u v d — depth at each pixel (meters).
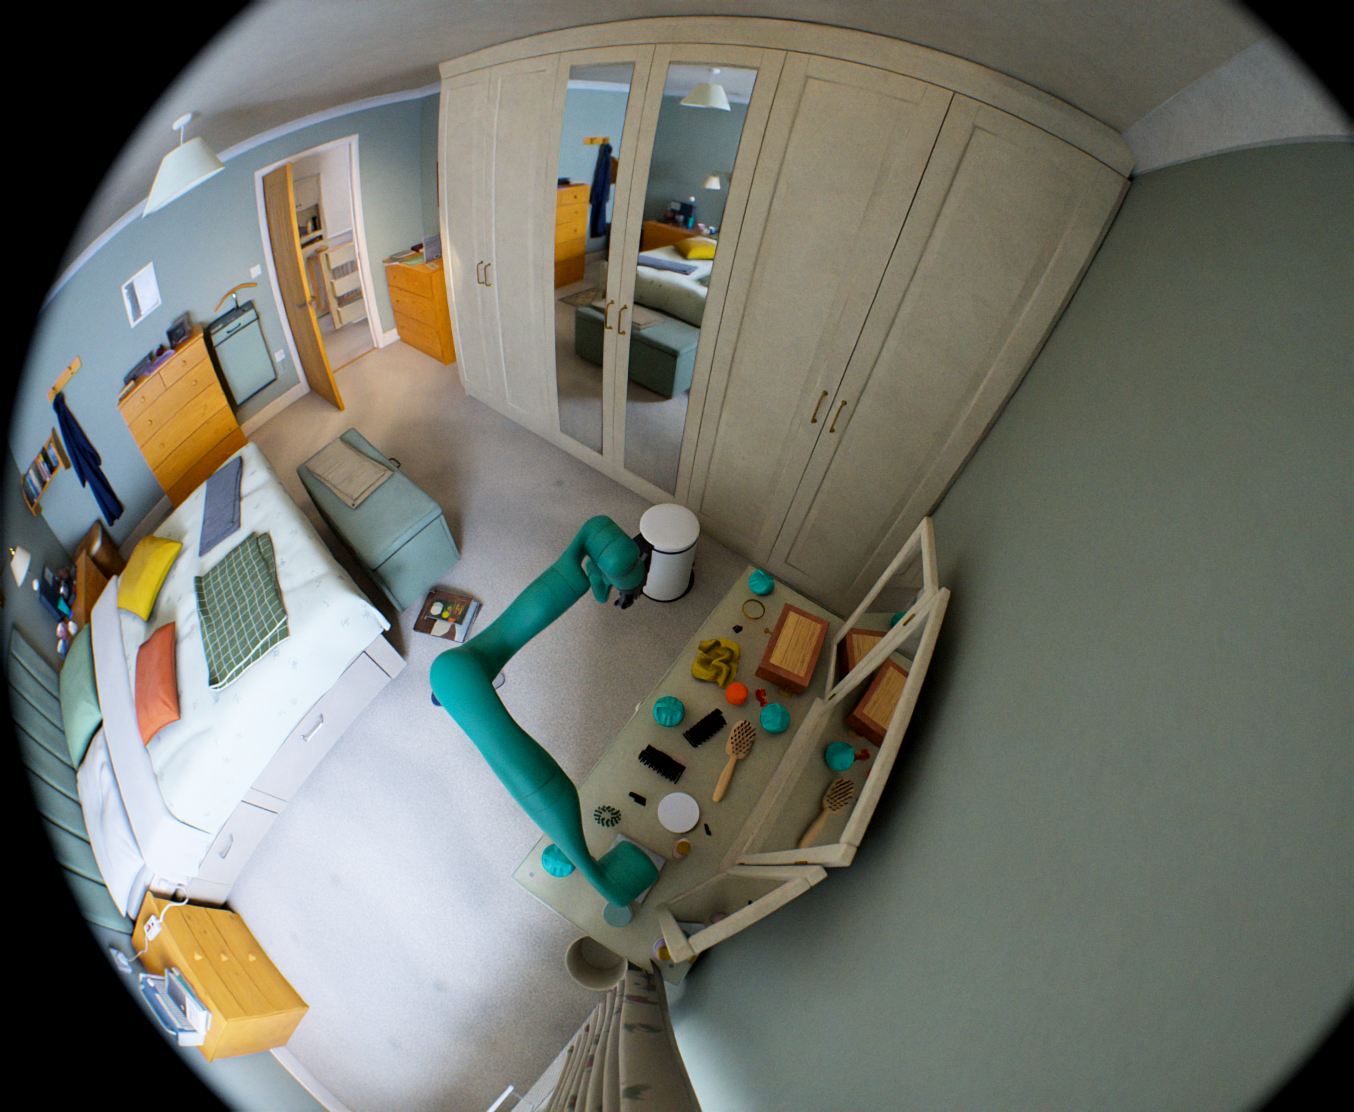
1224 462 0.236
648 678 1.960
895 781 0.610
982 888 0.285
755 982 0.510
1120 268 0.617
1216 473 0.244
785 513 2.067
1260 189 0.148
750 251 1.330
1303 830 0.068
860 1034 0.253
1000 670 0.506
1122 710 0.260
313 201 2.152
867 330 1.341
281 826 1.051
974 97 0.681
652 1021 0.448
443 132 1.331
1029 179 0.780
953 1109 0.117
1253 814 0.105
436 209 2.456
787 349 1.530
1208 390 0.276
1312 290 0.113
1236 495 0.213
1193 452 0.285
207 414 1.487
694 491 2.274
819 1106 0.196
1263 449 0.187
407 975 0.926
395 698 1.588
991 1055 0.140
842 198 1.077
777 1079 0.269
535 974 1.113
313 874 1.005
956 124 0.766
